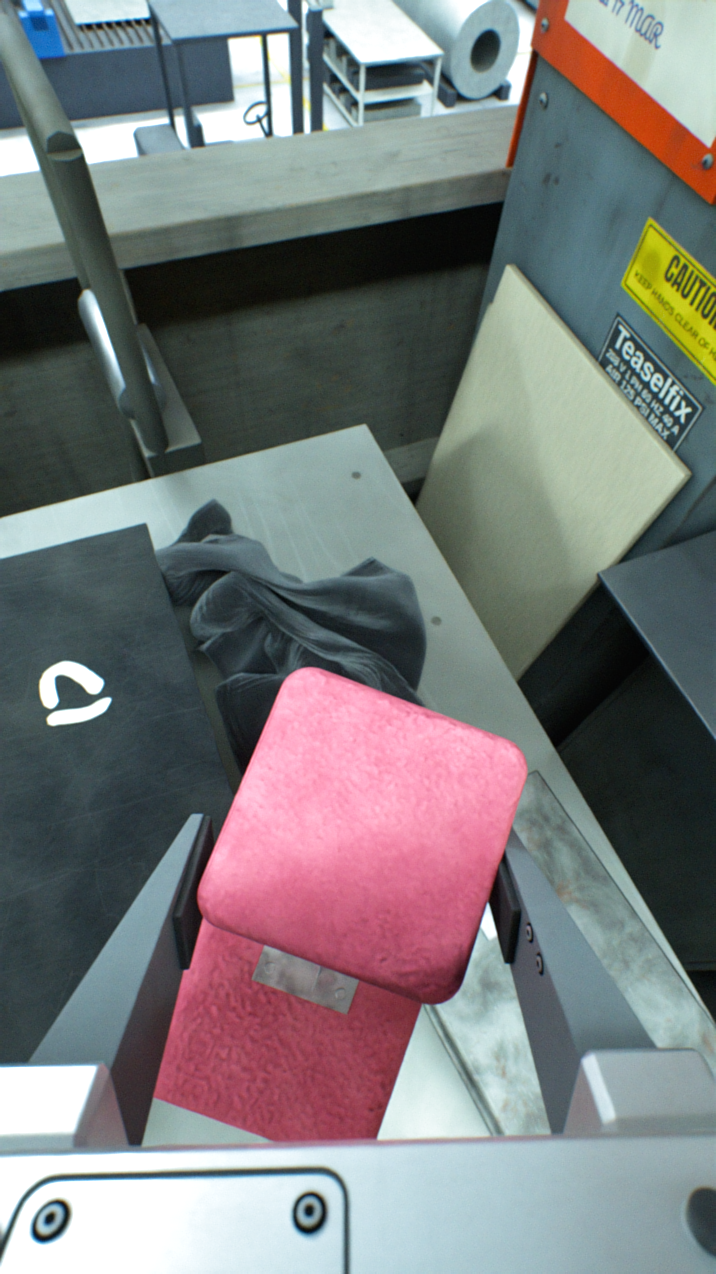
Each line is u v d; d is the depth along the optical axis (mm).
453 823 146
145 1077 114
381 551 558
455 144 756
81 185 396
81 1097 89
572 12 536
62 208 546
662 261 545
